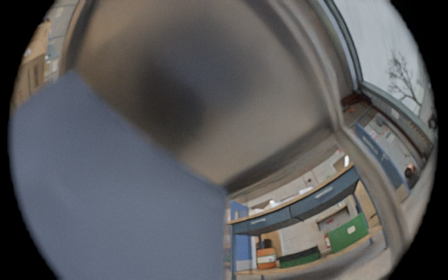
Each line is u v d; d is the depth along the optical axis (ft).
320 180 8.401
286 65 0.766
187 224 0.440
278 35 0.634
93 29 0.417
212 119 1.077
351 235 1.329
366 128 6.328
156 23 0.575
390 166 2.329
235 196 1.615
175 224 0.402
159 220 0.366
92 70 0.695
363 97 7.206
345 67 6.726
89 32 0.416
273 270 2.171
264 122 1.077
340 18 3.558
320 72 0.629
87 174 0.238
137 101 0.964
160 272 0.222
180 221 0.427
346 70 6.854
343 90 9.322
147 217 0.339
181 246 0.352
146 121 1.096
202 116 1.061
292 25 0.474
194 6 0.523
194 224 0.463
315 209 2.751
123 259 0.172
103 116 0.383
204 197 0.605
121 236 0.224
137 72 0.802
